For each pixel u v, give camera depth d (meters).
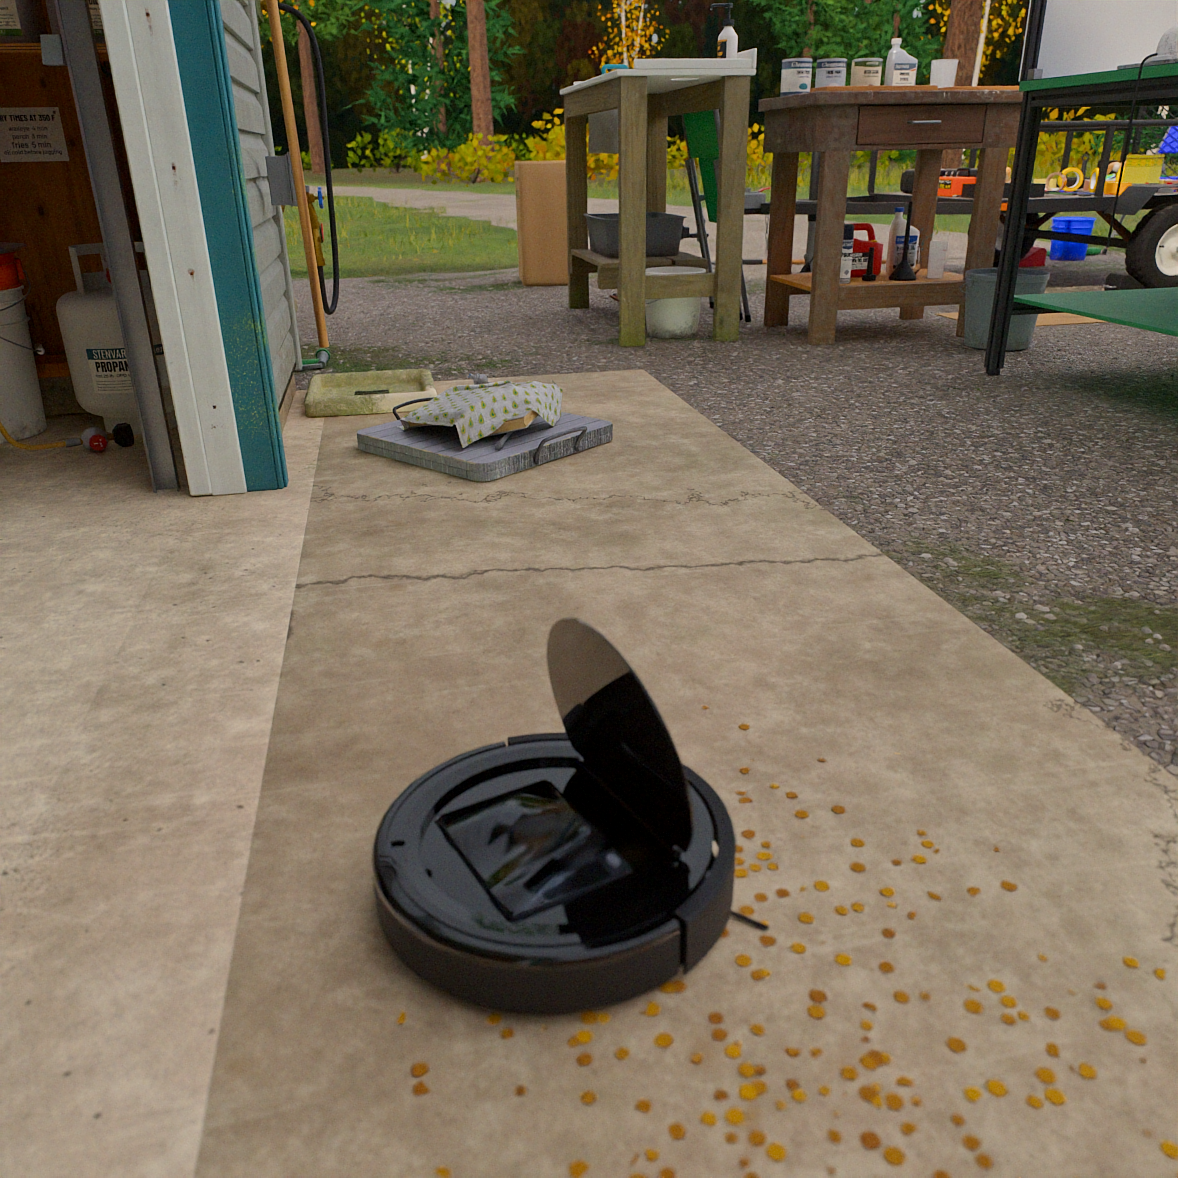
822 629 1.453
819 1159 0.690
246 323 1.974
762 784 1.099
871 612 1.503
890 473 2.146
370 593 1.602
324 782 1.118
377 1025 0.803
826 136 3.292
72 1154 0.703
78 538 1.863
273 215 2.699
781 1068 0.759
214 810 1.073
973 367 3.165
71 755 1.178
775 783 1.101
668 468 2.209
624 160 3.359
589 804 0.972
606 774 0.977
